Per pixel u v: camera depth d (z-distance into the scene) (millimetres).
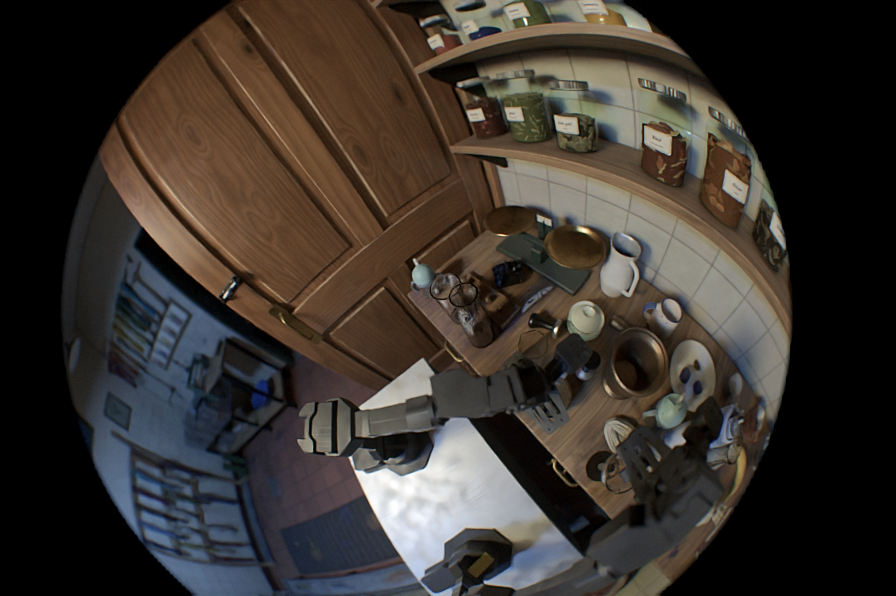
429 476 580
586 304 499
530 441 1066
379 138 543
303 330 781
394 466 629
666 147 132
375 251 772
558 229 547
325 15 160
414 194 722
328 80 348
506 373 248
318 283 731
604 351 453
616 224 484
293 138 414
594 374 439
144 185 171
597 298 532
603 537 72
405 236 801
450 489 534
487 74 407
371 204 674
